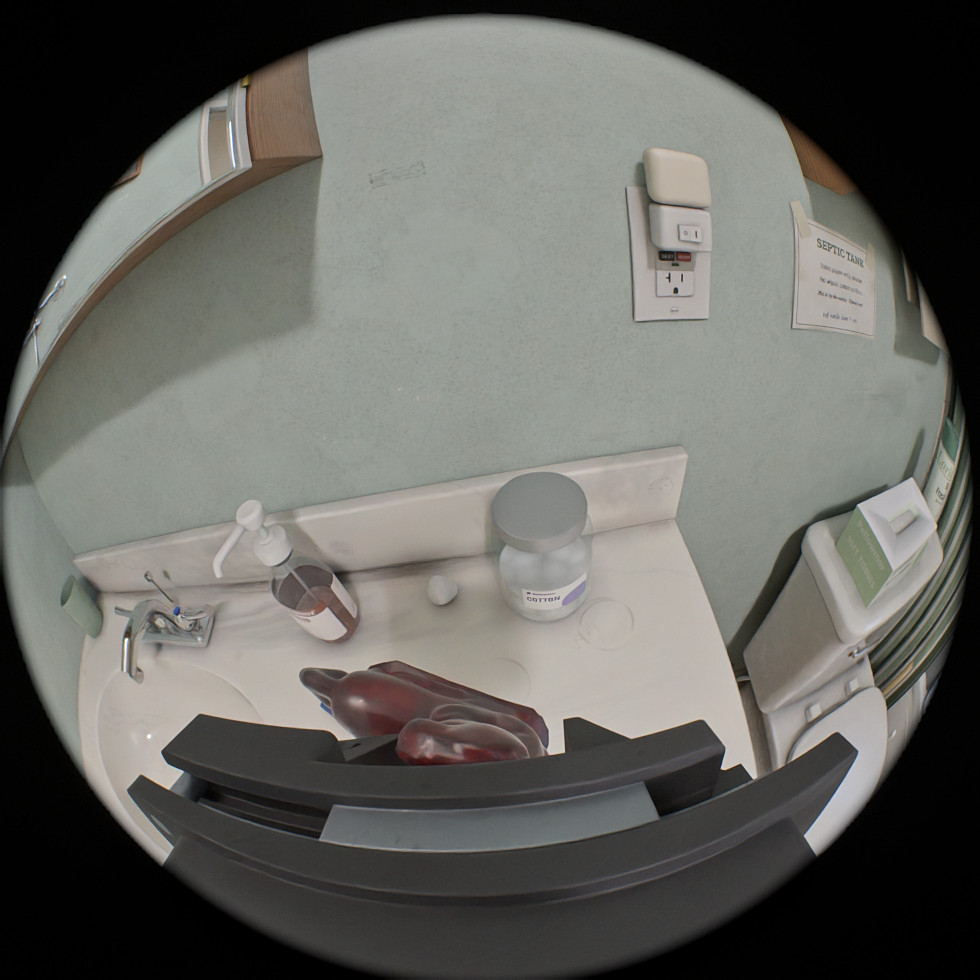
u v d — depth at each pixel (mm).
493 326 305
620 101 165
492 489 393
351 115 170
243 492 400
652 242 251
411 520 414
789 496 466
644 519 438
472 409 357
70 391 262
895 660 531
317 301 276
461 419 363
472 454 391
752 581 610
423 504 400
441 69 145
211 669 390
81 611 393
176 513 413
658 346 320
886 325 263
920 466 448
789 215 211
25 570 266
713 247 253
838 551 432
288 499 413
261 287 259
